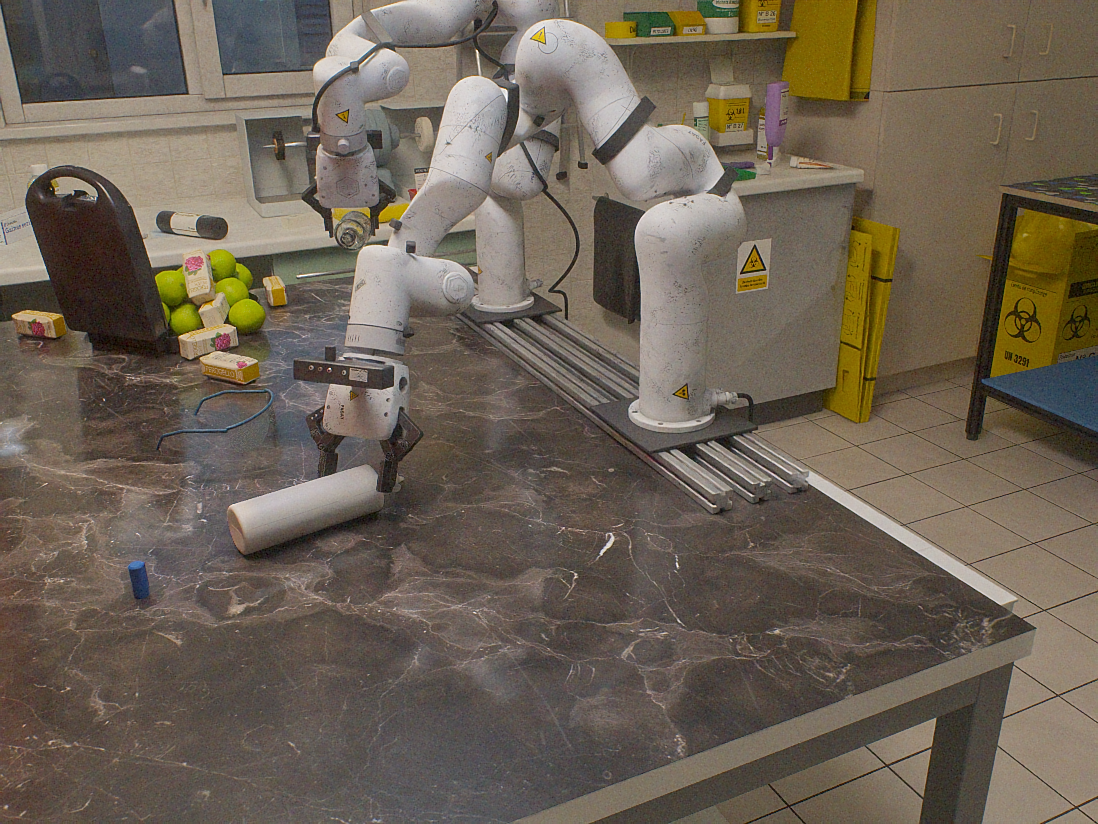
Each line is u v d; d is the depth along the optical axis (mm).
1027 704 2185
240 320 1930
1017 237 3719
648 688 946
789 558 1156
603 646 1008
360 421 1239
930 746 2072
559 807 814
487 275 1934
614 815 861
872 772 2007
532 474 1369
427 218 1359
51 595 1114
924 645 999
